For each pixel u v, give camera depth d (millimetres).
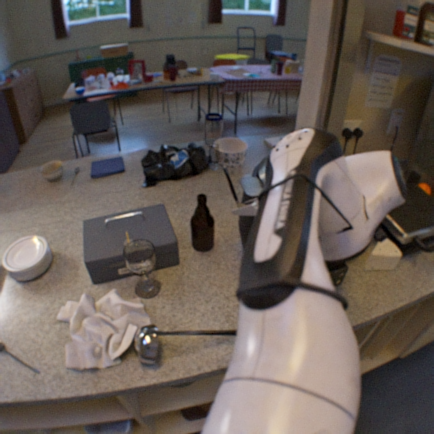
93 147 3449
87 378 568
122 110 4489
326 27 793
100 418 827
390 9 768
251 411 165
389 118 1069
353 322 682
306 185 270
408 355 1462
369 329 884
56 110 4720
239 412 169
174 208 1027
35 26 4033
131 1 4184
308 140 318
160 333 579
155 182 1143
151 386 577
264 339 205
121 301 668
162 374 588
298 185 272
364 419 1214
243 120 4099
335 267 702
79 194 1094
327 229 344
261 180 683
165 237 781
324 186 317
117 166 1238
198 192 1102
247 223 730
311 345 189
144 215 850
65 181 1169
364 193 363
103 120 2656
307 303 204
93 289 755
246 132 3762
